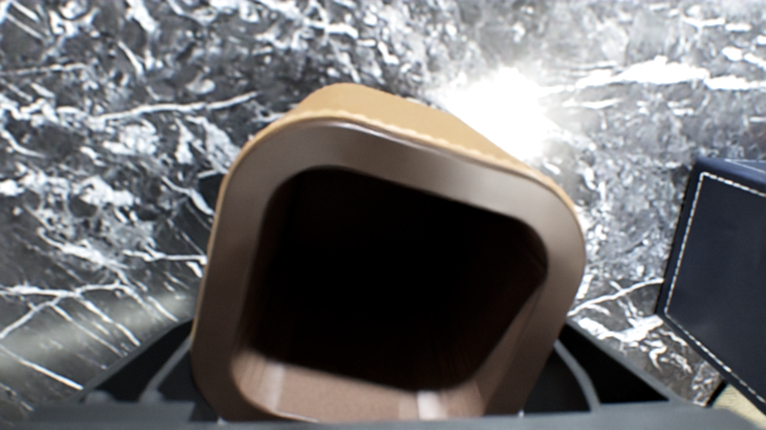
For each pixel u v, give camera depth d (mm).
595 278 214
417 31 176
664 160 198
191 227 196
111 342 211
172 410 64
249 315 116
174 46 173
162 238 197
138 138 183
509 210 92
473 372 121
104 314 206
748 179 168
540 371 106
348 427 59
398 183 89
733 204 175
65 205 190
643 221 206
